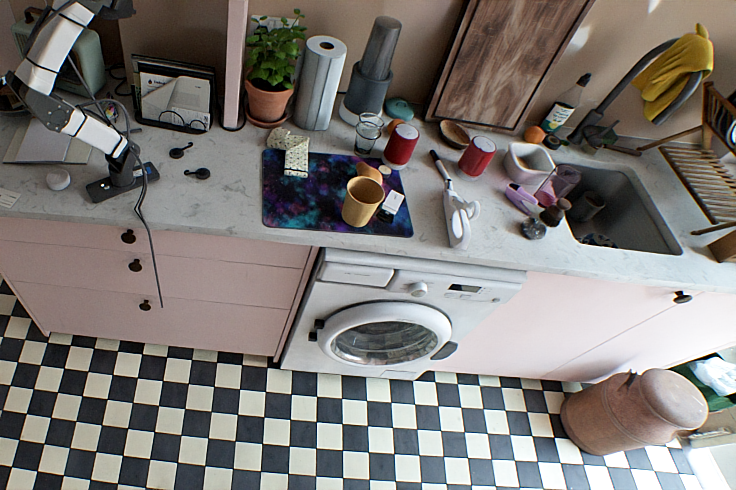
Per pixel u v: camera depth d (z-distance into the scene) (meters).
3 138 1.301
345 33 1.287
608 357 1.591
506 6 1.103
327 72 1.175
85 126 0.956
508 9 1.107
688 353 1.499
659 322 1.335
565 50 1.228
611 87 1.305
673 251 1.197
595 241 1.399
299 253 1.230
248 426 1.765
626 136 1.446
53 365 1.867
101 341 1.935
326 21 1.262
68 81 1.362
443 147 1.348
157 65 1.235
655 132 1.421
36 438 1.703
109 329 1.793
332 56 1.133
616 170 1.385
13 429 1.716
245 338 1.734
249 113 1.377
